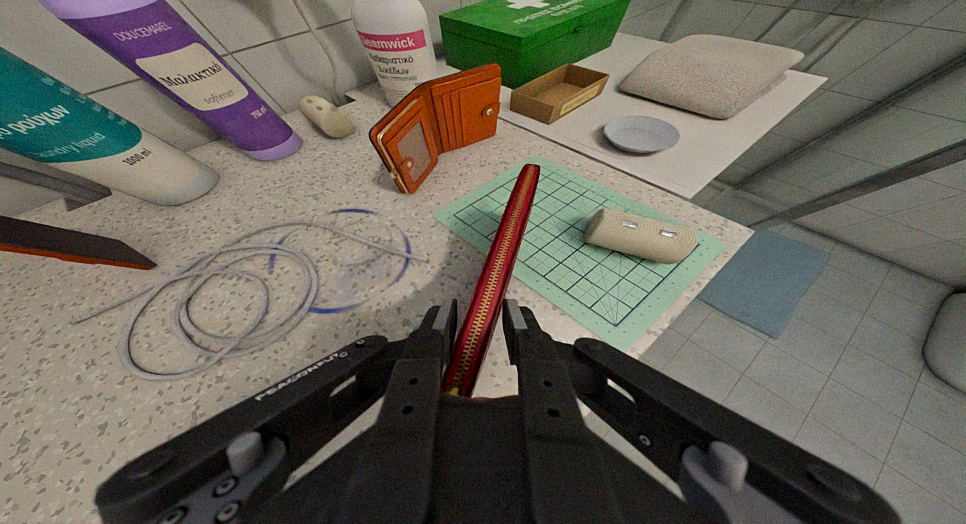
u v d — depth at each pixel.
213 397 0.193
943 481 0.723
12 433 0.186
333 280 0.242
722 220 0.257
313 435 0.065
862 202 1.000
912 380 0.855
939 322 0.931
